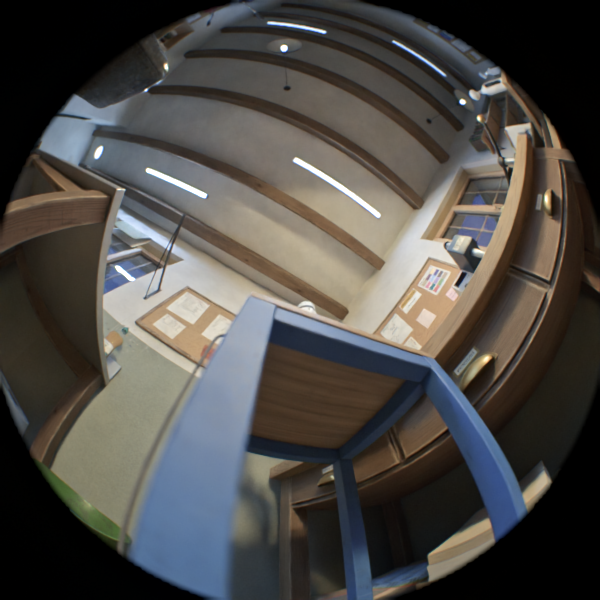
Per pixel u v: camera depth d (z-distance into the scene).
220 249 2.137
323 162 1.783
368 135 1.619
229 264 2.209
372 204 1.967
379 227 2.070
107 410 0.367
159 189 1.775
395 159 1.728
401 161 1.732
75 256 0.252
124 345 0.631
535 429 0.182
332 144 1.652
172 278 1.312
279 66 1.122
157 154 1.562
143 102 1.017
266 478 0.544
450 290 1.041
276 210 1.993
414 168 1.754
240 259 2.044
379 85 1.233
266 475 0.557
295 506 0.383
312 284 2.326
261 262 2.064
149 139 1.329
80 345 0.361
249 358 0.125
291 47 0.580
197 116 1.410
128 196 1.618
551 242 0.116
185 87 1.029
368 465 0.320
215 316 1.268
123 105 0.722
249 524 0.325
